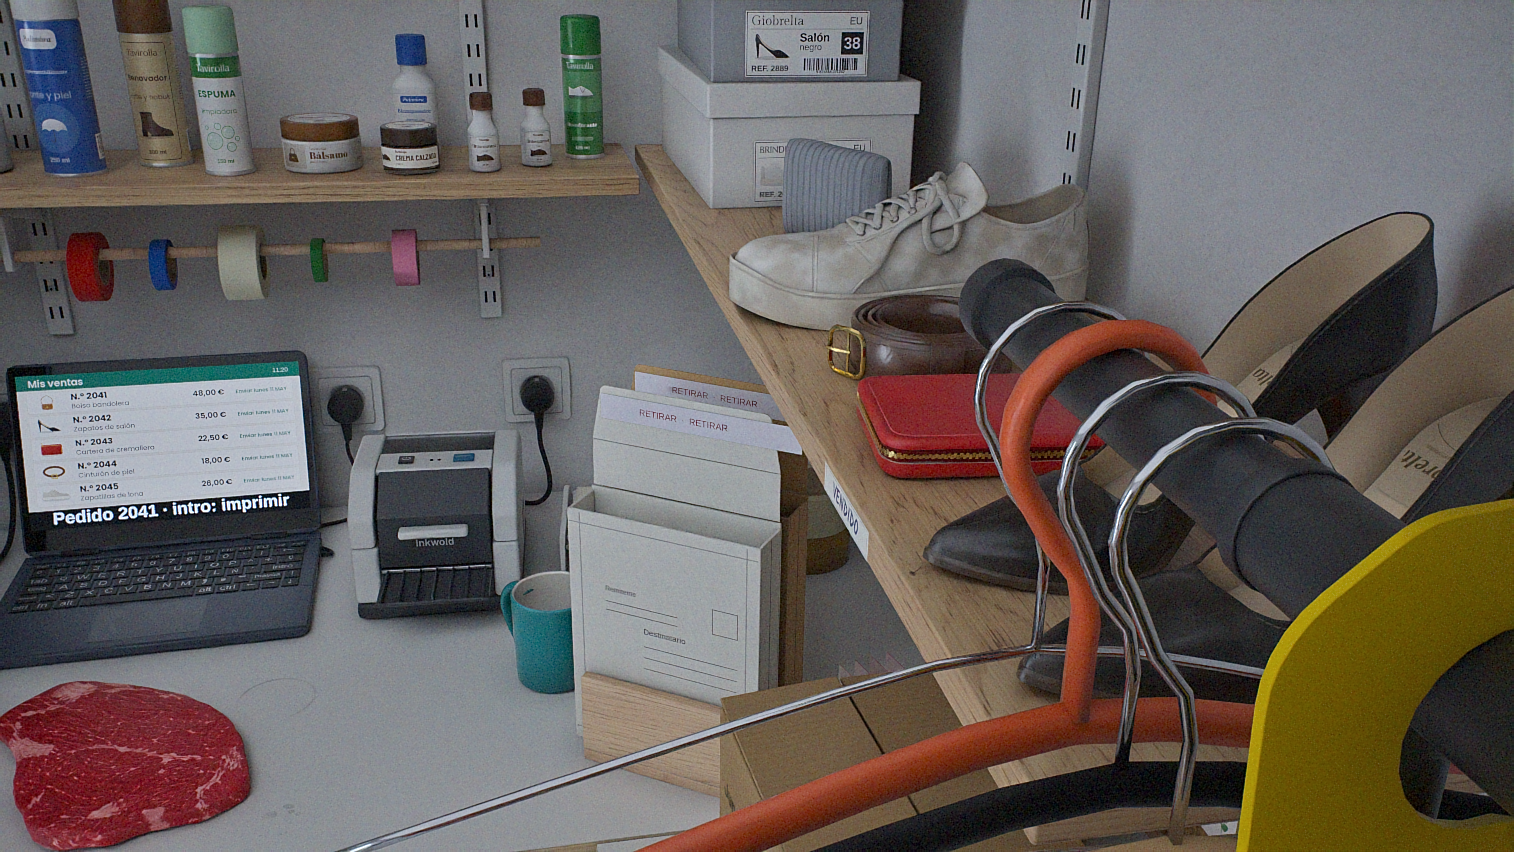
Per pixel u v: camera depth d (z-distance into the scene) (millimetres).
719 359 1695
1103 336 302
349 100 1489
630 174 1381
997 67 1170
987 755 340
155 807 1091
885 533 616
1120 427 288
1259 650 475
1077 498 572
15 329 1512
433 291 1589
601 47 1520
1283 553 228
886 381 739
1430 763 215
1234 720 358
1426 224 569
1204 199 843
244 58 1451
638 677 1142
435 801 1127
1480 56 607
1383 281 555
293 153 1344
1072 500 288
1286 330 608
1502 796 182
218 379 1517
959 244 903
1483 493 484
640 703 1133
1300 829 194
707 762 1125
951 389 726
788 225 1131
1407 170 657
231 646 1350
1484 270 611
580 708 1183
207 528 1525
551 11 1495
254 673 1305
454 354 1623
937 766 338
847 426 739
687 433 1084
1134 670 310
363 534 1357
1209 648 476
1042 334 331
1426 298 567
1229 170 813
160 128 1349
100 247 1391
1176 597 494
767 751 932
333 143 1343
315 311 1570
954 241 896
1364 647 183
